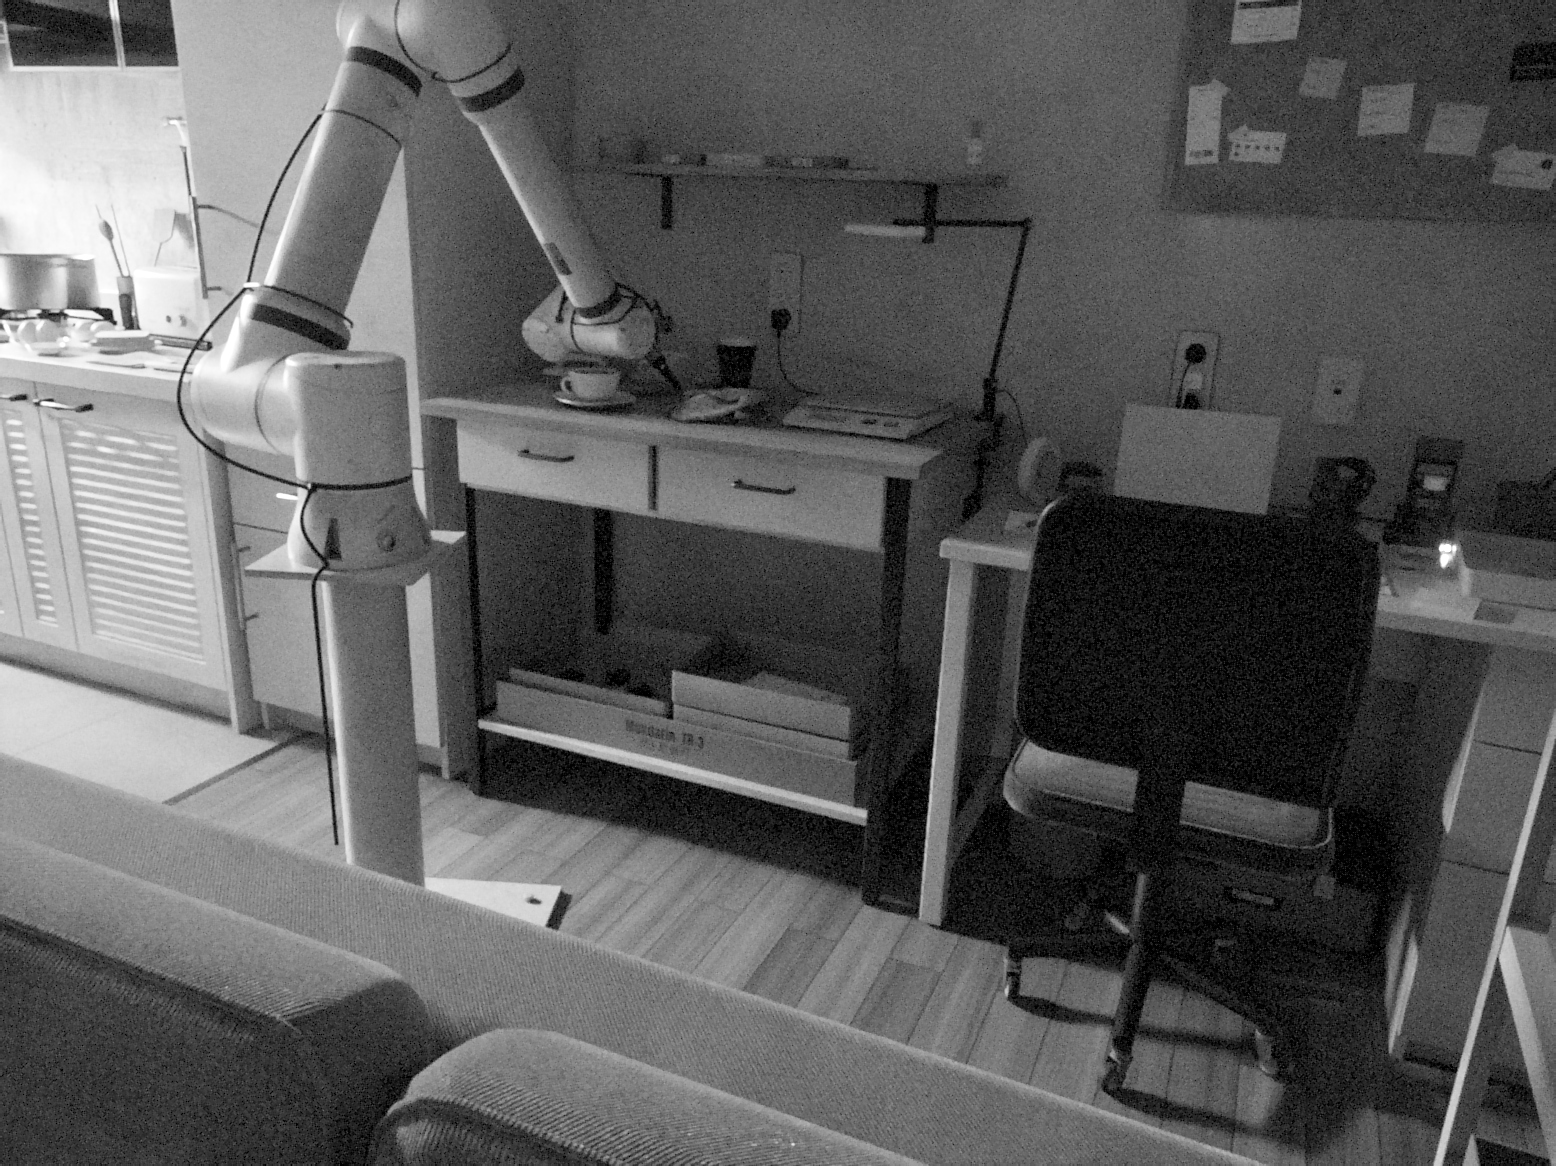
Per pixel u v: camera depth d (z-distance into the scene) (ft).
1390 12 6.238
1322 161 6.548
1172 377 7.189
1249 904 6.930
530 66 7.880
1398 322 6.641
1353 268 6.659
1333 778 4.777
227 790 8.054
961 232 7.500
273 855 2.928
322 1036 2.058
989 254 7.466
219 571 8.460
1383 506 6.930
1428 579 5.741
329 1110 2.006
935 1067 2.301
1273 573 4.617
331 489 5.256
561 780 8.368
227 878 2.824
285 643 8.525
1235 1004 5.778
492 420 7.006
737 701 7.180
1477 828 5.411
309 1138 2.008
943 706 6.400
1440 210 6.377
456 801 8.025
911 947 6.642
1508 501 6.339
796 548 8.619
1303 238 6.720
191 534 8.472
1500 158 6.213
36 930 2.274
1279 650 4.711
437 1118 1.897
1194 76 6.692
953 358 7.746
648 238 8.425
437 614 7.910
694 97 7.991
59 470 8.876
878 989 6.275
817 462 6.202
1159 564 4.793
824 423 6.733
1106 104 6.951
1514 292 6.380
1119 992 6.336
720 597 9.009
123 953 2.225
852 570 8.479
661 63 8.022
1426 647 6.845
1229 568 4.681
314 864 2.896
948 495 7.092
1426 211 6.404
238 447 8.173
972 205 7.426
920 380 7.880
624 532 9.211
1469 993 5.631
